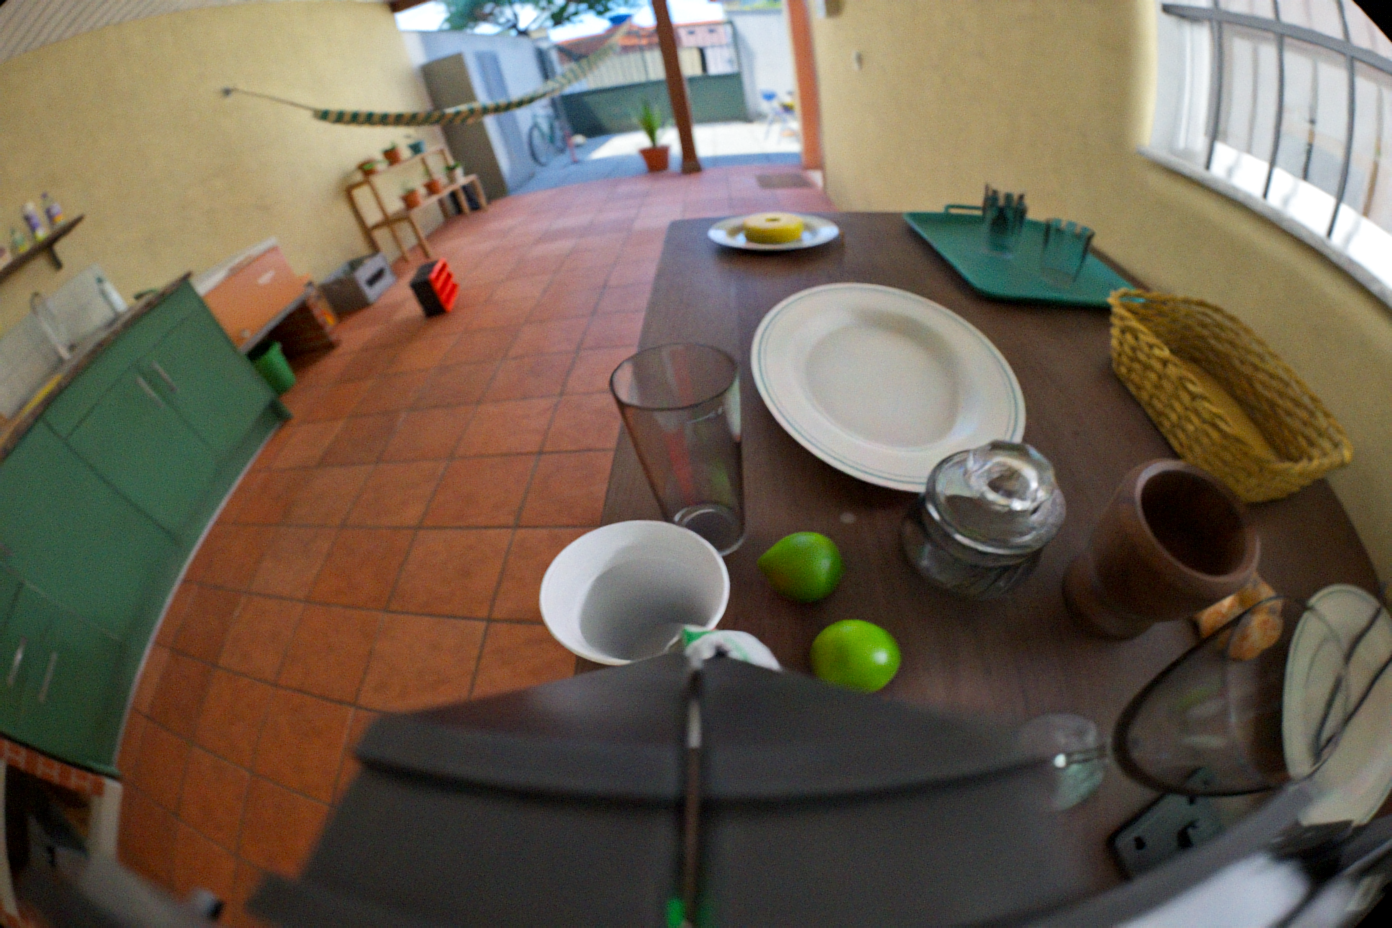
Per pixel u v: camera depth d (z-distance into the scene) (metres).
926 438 0.390
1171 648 0.228
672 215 3.038
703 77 5.873
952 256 0.636
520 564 1.239
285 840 0.692
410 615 1.161
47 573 0.734
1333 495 0.252
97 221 1.045
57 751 0.523
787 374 0.442
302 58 1.833
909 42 1.072
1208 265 0.426
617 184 3.979
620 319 2.052
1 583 0.548
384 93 2.791
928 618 0.288
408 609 1.173
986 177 1.010
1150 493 0.234
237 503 1.577
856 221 0.771
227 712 0.951
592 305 2.185
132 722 0.884
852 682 0.237
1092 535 0.245
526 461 1.506
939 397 0.423
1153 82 0.342
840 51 1.786
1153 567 0.183
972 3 0.642
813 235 0.716
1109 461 0.348
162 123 1.143
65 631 0.749
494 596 1.180
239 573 1.319
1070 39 0.448
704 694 0.058
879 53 1.348
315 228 2.527
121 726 0.854
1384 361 0.167
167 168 1.316
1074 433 0.376
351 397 1.962
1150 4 0.219
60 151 0.653
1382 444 0.185
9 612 0.552
